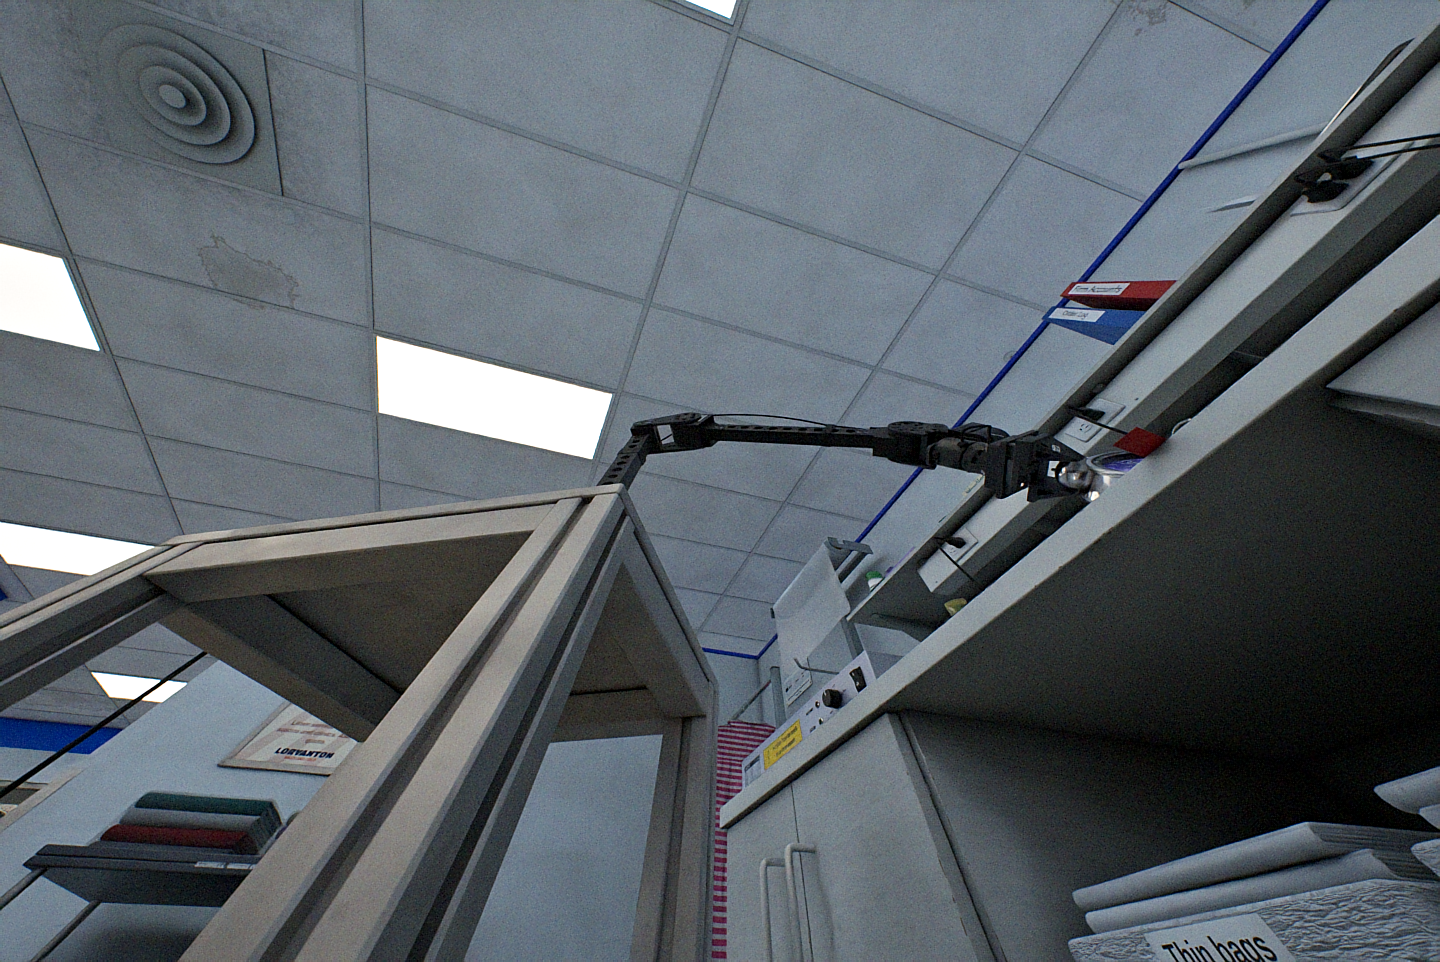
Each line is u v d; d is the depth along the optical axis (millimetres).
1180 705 533
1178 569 385
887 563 1839
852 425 2444
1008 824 431
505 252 1909
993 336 2154
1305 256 684
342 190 1768
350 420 2391
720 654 2681
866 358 2213
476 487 2674
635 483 2670
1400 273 258
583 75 1572
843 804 533
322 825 108
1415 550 373
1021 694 512
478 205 1804
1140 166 1750
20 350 2141
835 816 538
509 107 1622
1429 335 245
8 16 1469
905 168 1746
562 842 1637
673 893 272
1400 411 257
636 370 2238
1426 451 312
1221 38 1533
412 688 146
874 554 1960
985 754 501
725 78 1581
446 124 1649
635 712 391
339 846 105
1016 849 411
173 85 1569
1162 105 1639
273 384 2261
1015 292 2032
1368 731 581
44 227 1834
